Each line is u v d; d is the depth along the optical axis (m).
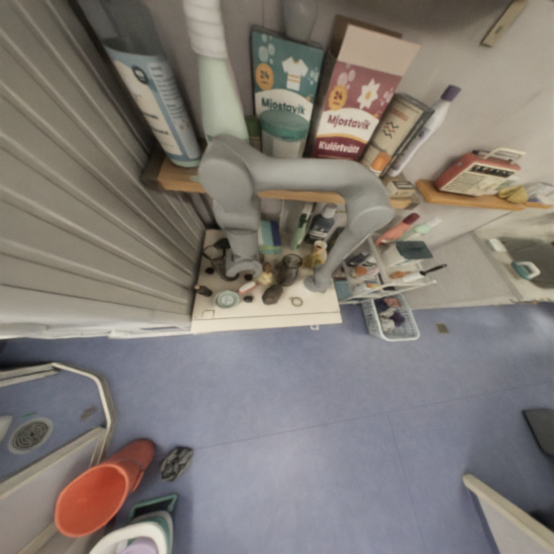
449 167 0.583
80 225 0.234
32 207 0.188
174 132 0.313
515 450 1.302
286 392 1.222
